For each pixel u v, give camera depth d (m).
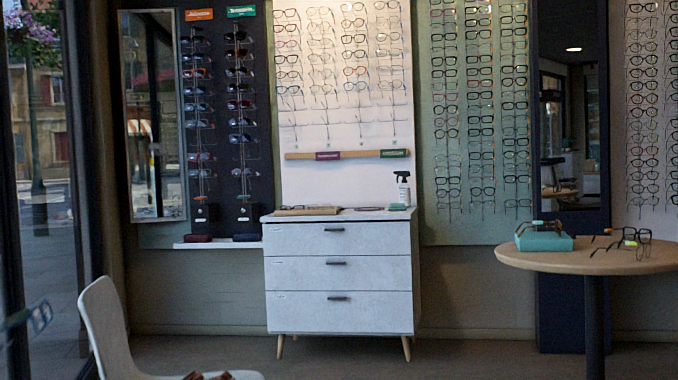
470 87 3.598
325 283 3.512
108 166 3.886
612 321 3.724
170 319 4.249
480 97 3.730
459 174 3.784
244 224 3.999
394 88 3.765
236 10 3.901
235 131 3.967
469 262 3.854
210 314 4.192
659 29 3.474
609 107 3.558
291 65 3.871
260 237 3.804
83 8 3.664
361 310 3.485
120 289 4.072
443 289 3.895
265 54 3.898
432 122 3.792
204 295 4.191
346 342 3.911
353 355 3.663
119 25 3.997
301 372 3.421
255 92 3.925
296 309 3.554
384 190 3.818
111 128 4.059
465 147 3.766
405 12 3.722
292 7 3.844
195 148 4.024
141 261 4.258
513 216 3.743
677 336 3.651
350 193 3.858
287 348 3.843
